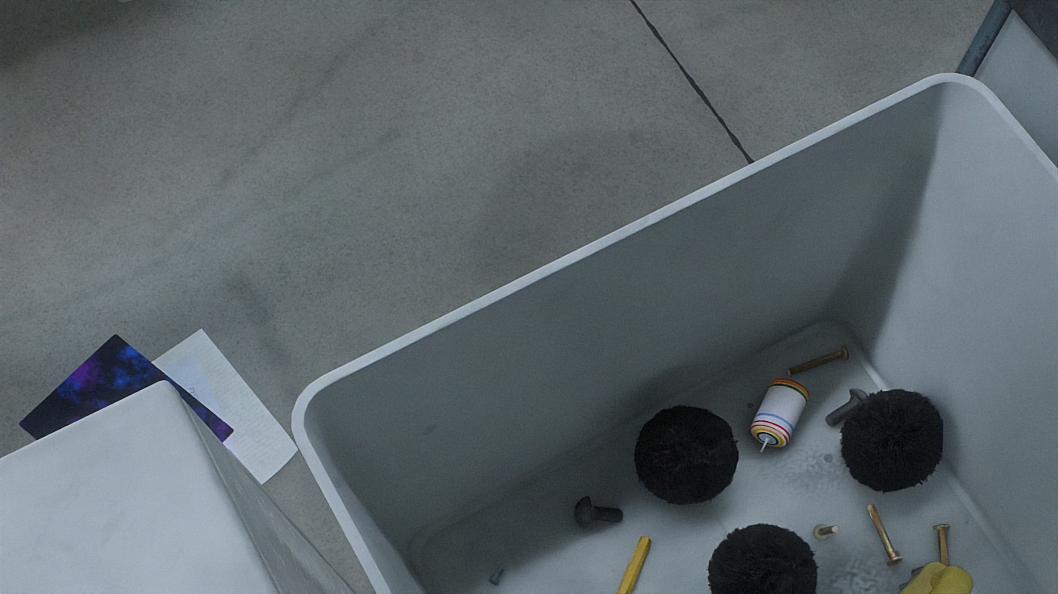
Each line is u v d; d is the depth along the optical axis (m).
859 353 0.967
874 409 0.867
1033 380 0.775
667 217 0.656
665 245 0.687
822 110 1.708
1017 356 0.778
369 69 1.727
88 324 1.584
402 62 1.732
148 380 1.554
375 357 0.624
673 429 0.846
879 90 1.721
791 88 1.721
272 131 1.689
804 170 0.697
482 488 0.900
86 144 1.680
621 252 0.665
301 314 1.591
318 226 1.637
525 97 1.712
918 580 0.868
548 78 1.724
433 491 0.848
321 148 1.680
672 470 0.856
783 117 1.704
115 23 1.752
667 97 1.714
